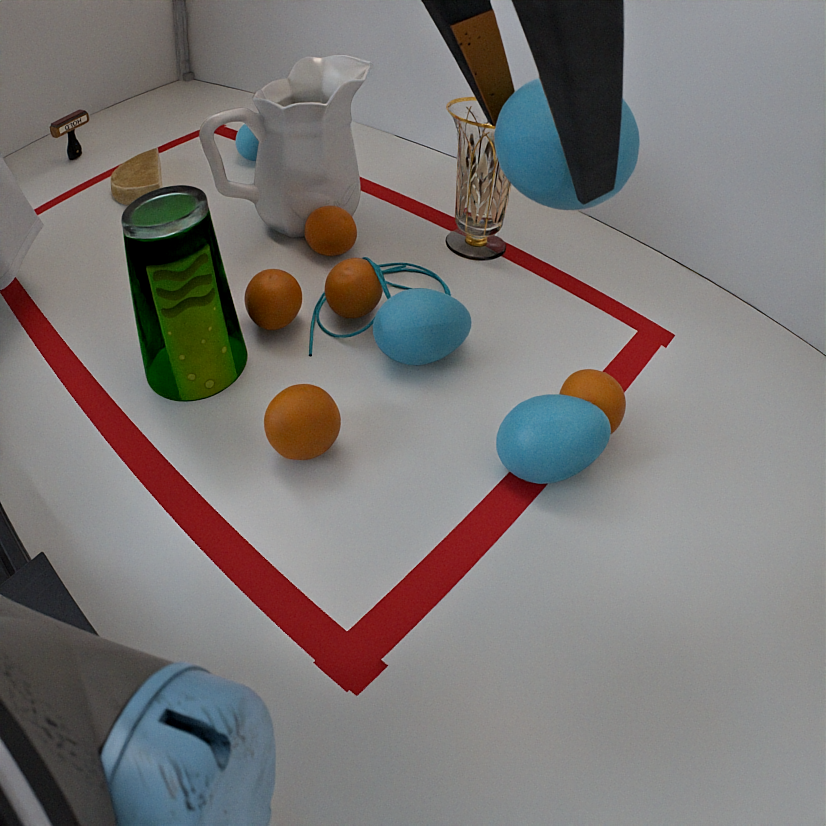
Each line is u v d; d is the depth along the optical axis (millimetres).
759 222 530
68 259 588
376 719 306
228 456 423
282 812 263
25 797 58
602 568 377
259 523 388
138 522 380
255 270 572
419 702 315
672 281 605
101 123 892
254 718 122
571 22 128
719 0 407
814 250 497
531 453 387
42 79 800
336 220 551
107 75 909
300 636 338
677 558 382
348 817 265
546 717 309
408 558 378
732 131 493
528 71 614
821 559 378
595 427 383
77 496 389
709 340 542
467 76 228
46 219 654
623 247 641
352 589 362
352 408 459
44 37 744
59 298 540
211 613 343
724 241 575
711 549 387
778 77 418
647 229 638
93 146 815
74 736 82
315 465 423
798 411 485
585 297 569
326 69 556
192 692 111
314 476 416
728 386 500
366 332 517
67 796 68
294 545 380
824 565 374
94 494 391
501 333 525
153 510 388
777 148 466
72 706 89
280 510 396
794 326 562
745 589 364
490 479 422
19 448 412
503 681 325
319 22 760
